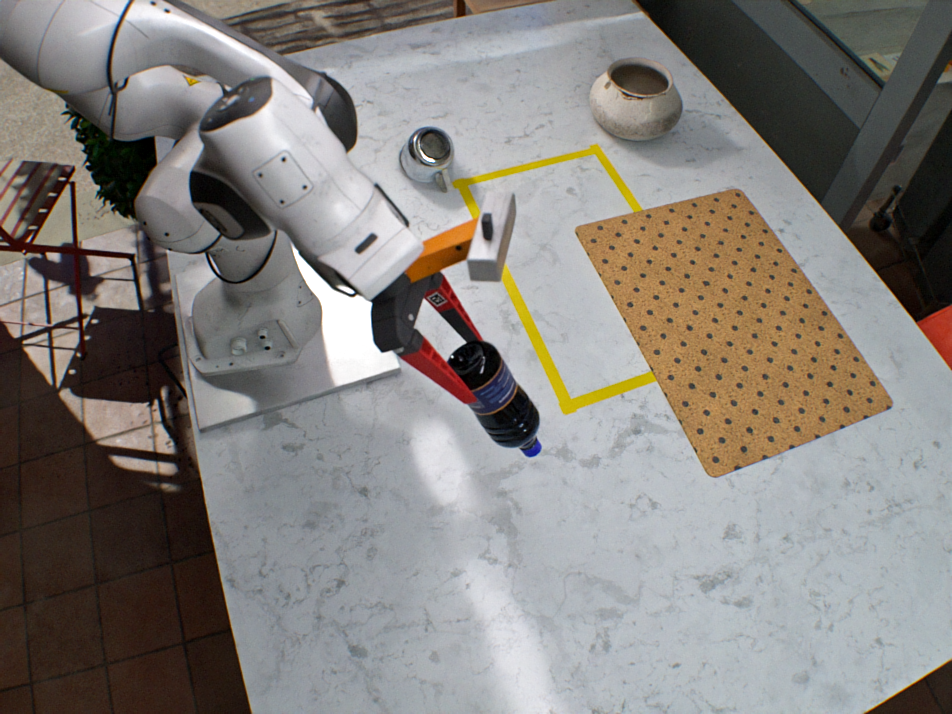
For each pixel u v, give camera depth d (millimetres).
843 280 1165
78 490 1831
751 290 1145
